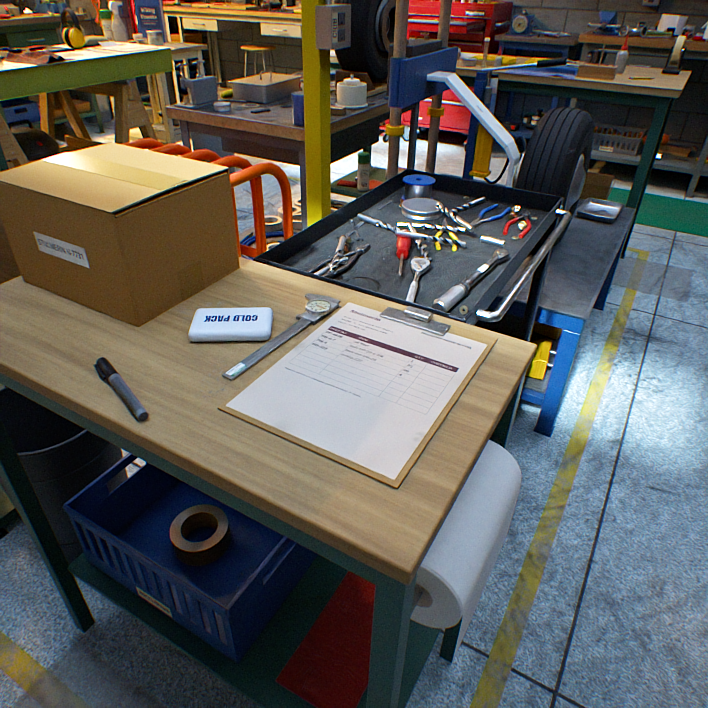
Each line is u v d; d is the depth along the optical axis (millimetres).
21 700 1128
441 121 4483
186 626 1025
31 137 3034
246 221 3247
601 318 2398
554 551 1436
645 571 1391
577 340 1576
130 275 734
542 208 1336
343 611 1068
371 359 713
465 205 1325
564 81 2233
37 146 3040
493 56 2604
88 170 803
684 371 2089
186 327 776
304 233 1124
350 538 494
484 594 1335
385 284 1016
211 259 862
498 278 963
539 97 4476
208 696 1140
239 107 2064
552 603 1318
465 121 4386
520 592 1339
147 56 3091
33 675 1168
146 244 742
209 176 816
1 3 4156
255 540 1193
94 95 4717
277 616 1060
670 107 2517
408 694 949
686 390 1994
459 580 609
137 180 768
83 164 825
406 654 1005
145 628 1255
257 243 1972
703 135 4046
